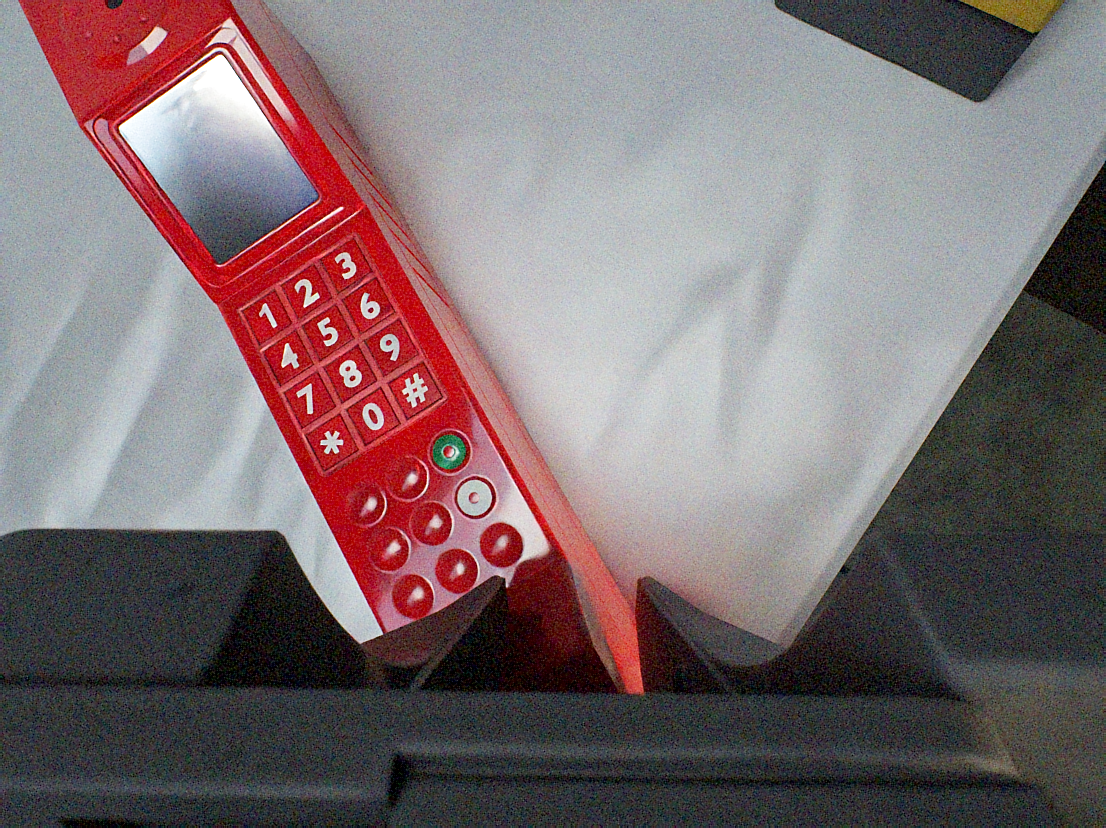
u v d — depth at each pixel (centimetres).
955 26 18.5
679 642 10.3
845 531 20.1
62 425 25.1
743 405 20.9
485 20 23.7
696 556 20.7
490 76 23.4
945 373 20.0
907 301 20.4
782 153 21.5
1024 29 17.5
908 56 20.4
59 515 24.7
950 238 20.3
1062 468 83.6
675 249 21.8
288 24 25.0
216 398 24.1
